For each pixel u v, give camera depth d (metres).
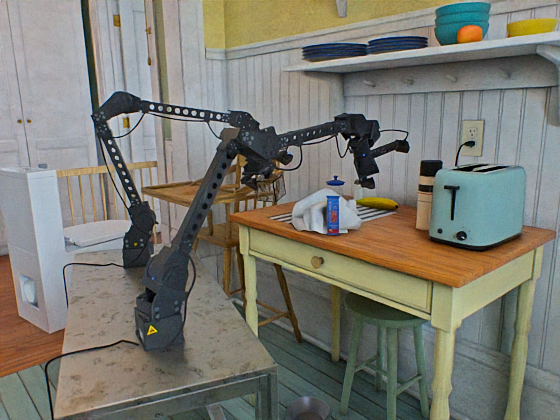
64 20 3.605
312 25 1.904
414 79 1.566
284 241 1.411
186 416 1.676
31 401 1.784
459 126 1.487
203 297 1.270
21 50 3.441
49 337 2.290
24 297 2.474
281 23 2.044
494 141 1.409
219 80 2.403
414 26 1.542
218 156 1.083
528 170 1.347
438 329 1.040
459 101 1.474
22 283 2.457
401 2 1.575
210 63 2.352
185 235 1.034
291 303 2.142
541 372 1.403
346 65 1.490
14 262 2.441
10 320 2.488
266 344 2.176
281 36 2.057
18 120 3.479
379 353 1.732
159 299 0.984
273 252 1.463
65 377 0.899
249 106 2.317
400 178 1.692
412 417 1.646
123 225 2.722
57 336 2.299
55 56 3.604
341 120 1.379
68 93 3.708
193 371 0.911
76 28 3.664
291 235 1.339
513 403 1.414
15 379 1.934
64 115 3.715
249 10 2.197
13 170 2.261
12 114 3.471
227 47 2.379
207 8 2.292
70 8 3.619
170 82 2.356
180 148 2.387
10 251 2.447
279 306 2.357
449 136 1.519
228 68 2.402
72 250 2.377
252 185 1.559
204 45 2.314
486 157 1.436
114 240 2.554
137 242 1.510
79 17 3.665
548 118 1.285
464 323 1.587
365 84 1.726
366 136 1.450
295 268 1.394
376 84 1.688
